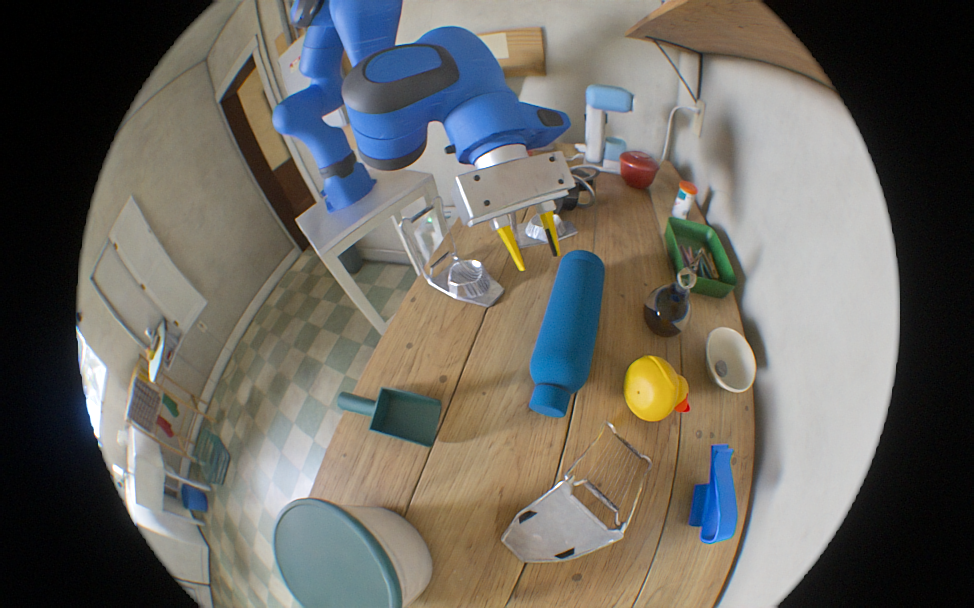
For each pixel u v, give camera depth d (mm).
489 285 409
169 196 695
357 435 294
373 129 193
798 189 132
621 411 270
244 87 1266
